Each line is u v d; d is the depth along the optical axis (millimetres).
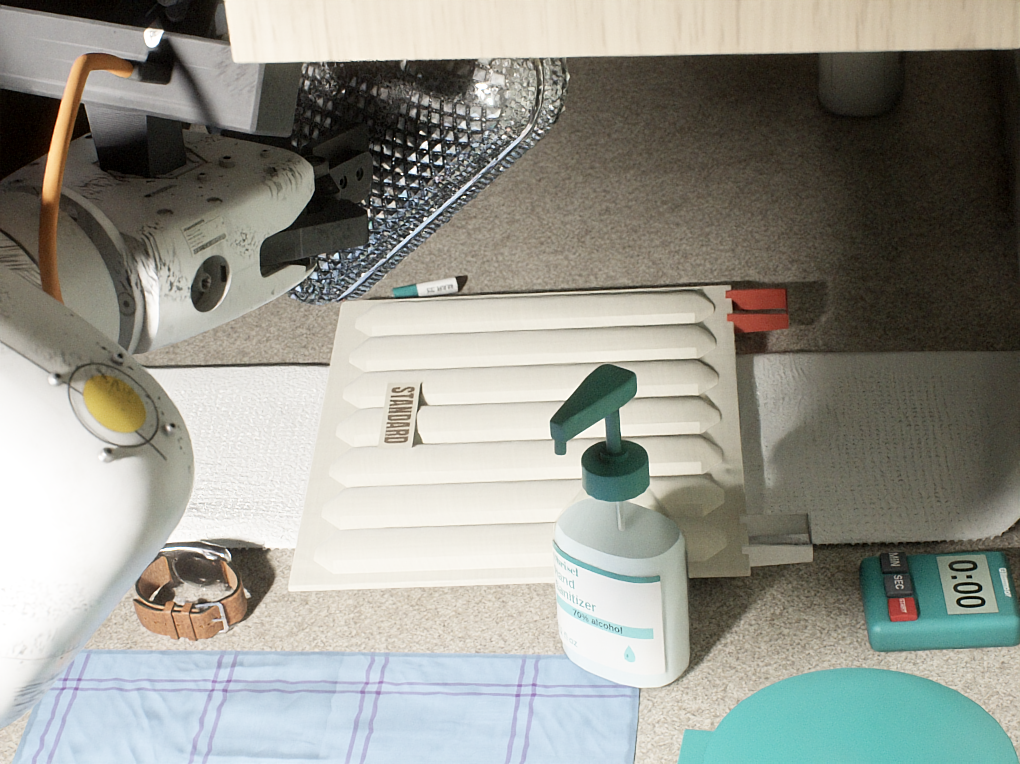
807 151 1767
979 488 1388
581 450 1411
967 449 1422
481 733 1255
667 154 1778
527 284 1636
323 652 1319
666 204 1715
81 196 854
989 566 1311
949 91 1832
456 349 1515
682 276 1630
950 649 1287
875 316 1571
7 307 728
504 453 1414
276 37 668
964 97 1822
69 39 888
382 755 1246
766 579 1348
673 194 1727
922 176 1724
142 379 744
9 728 1286
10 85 901
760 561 1335
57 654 762
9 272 745
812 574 1349
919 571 1312
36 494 705
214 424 1501
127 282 852
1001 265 1614
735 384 1473
